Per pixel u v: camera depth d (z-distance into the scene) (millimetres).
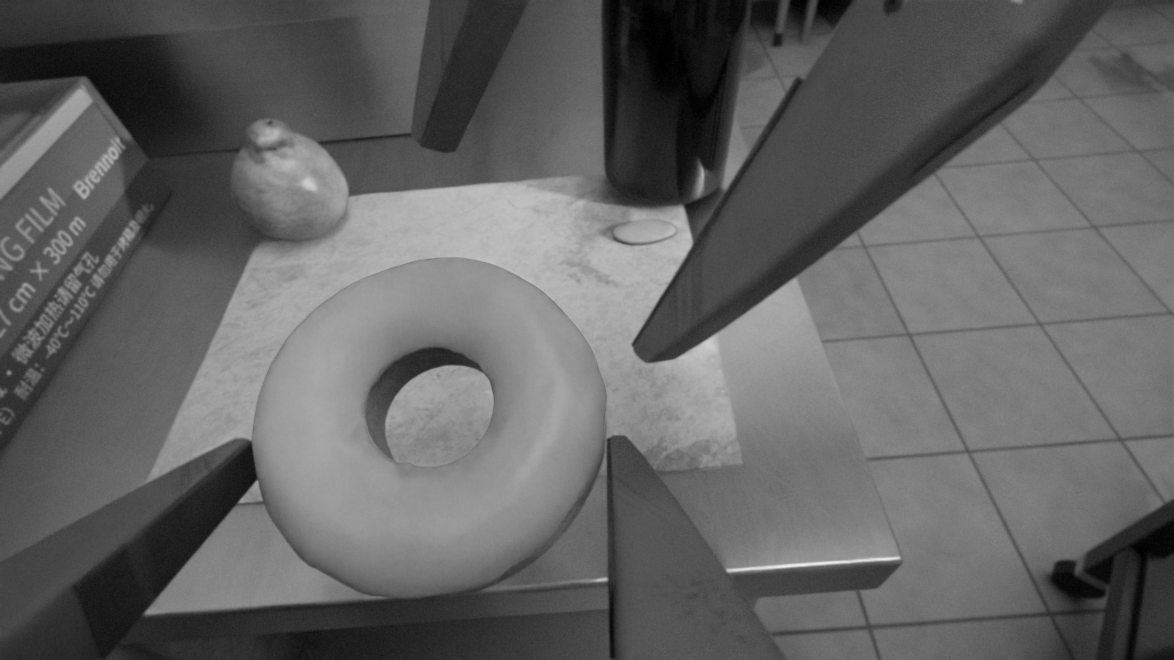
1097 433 1191
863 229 1613
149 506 130
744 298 106
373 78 460
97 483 306
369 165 474
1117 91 1951
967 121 84
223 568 274
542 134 486
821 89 92
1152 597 801
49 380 353
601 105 509
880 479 1159
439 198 437
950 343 1354
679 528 120
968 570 1043
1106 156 1742
